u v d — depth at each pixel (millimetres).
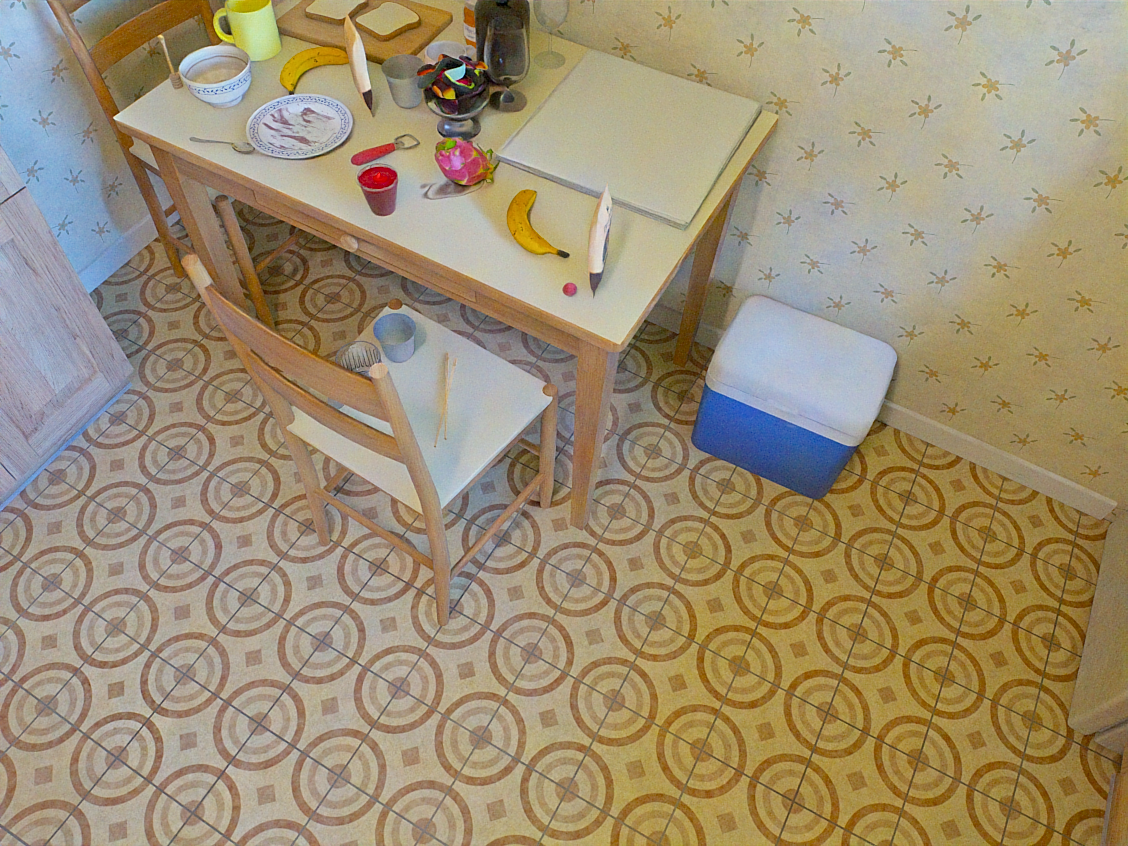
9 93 1851
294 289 2334
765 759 1678
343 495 1972
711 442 2040
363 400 1142
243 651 1752
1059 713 1754
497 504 1977
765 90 1665
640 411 2152
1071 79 1363
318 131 1544
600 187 1474
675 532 1958
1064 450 1946
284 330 2248
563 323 1322
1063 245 1584
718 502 2009
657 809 1616
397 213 1438
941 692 1771
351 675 1735
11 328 1657
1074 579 1936
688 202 1462
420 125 1577
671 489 2023
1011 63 1393
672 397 2182
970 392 1964
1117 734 1623
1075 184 1487
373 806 1595
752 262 2005
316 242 2442
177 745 1637
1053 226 1567
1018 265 1665
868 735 1714
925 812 1632
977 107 1478
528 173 1514
